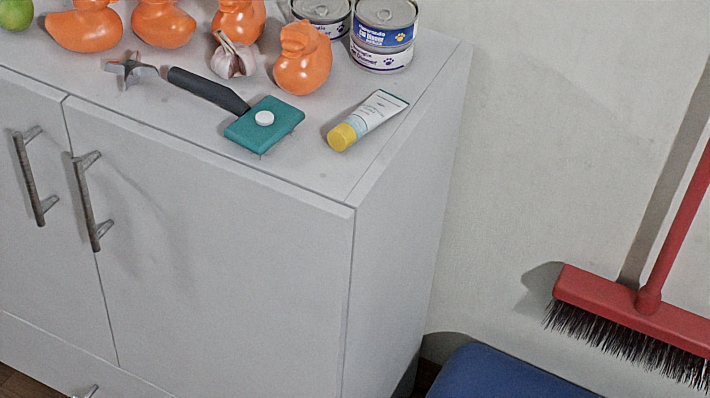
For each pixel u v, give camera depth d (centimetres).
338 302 116.0
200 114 115.5
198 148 111.6
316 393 132.7
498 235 154.3
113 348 153.6
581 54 125.1
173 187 116.5
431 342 181.6
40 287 151.6
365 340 134.2
